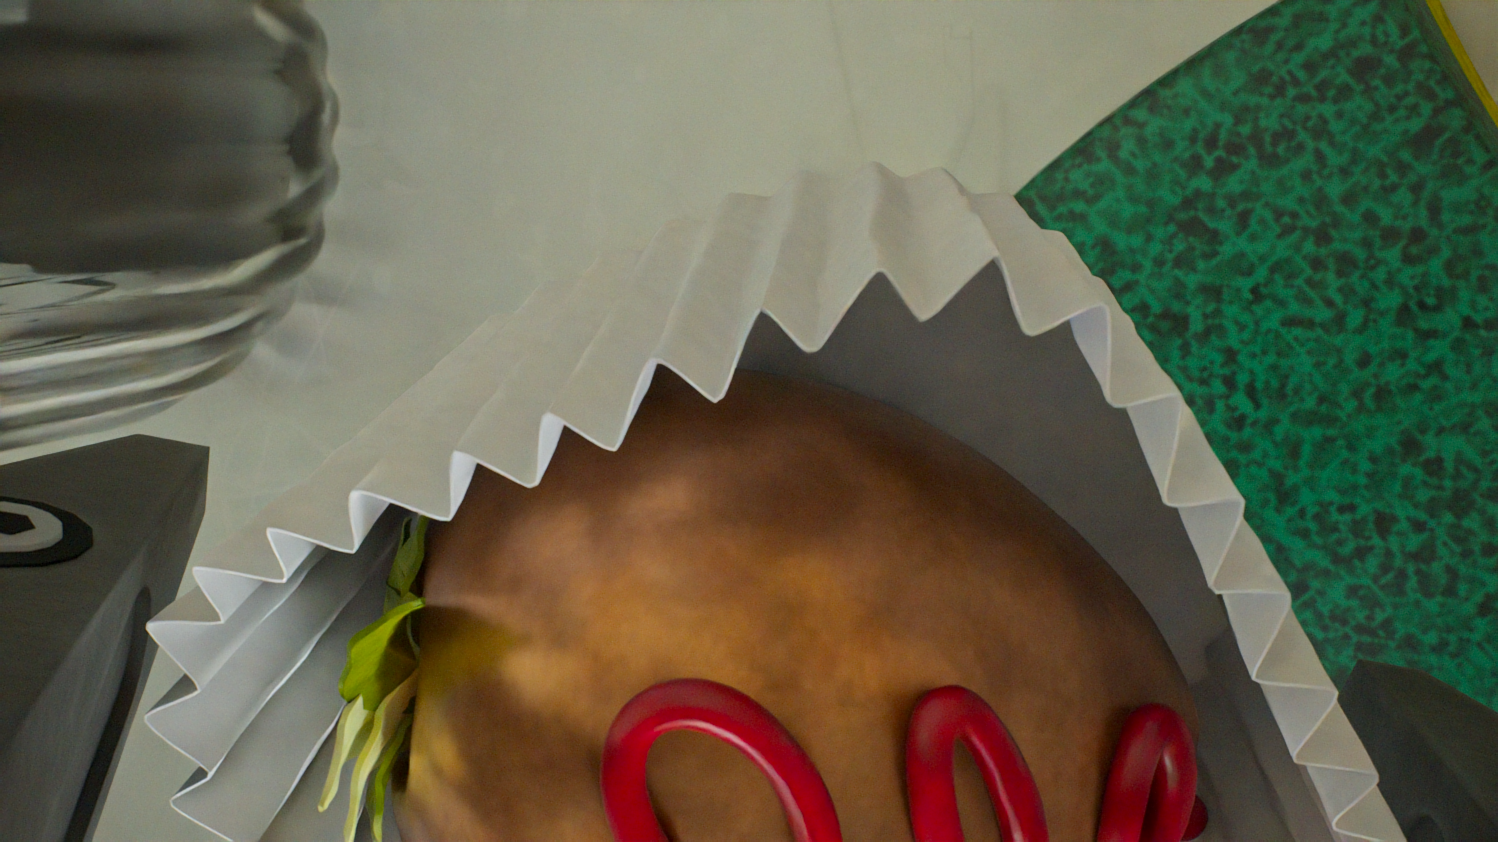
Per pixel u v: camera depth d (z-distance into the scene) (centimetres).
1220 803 11.6
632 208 19.7
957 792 9.3
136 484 10.5
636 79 19.5
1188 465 8.8
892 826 9.2
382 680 9.8
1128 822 9.8
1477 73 16.1
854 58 18.6
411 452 9.2
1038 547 10.0
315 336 21.5
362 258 21.1
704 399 9.7
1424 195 14.1
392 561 12.0
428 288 20.8
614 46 19.6
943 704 9.0
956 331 11.5
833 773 9.0
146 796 23.3
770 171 19.1
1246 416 14.8
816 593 9.1
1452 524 14.3
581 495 9.3
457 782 9.2
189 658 9.6
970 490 9.9
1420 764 10.9
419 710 9.6
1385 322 14.3
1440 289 14.1
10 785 7.9
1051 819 9.7
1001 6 17.9
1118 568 12.1
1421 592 14.4
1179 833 10.2
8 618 8.7
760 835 9.0
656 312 9.9
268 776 10.3
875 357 11.6
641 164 19.6
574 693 8.9
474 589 9.4
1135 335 9.1
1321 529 14.6
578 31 19.7
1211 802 11.9
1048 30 17.8
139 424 22.7
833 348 11.6
